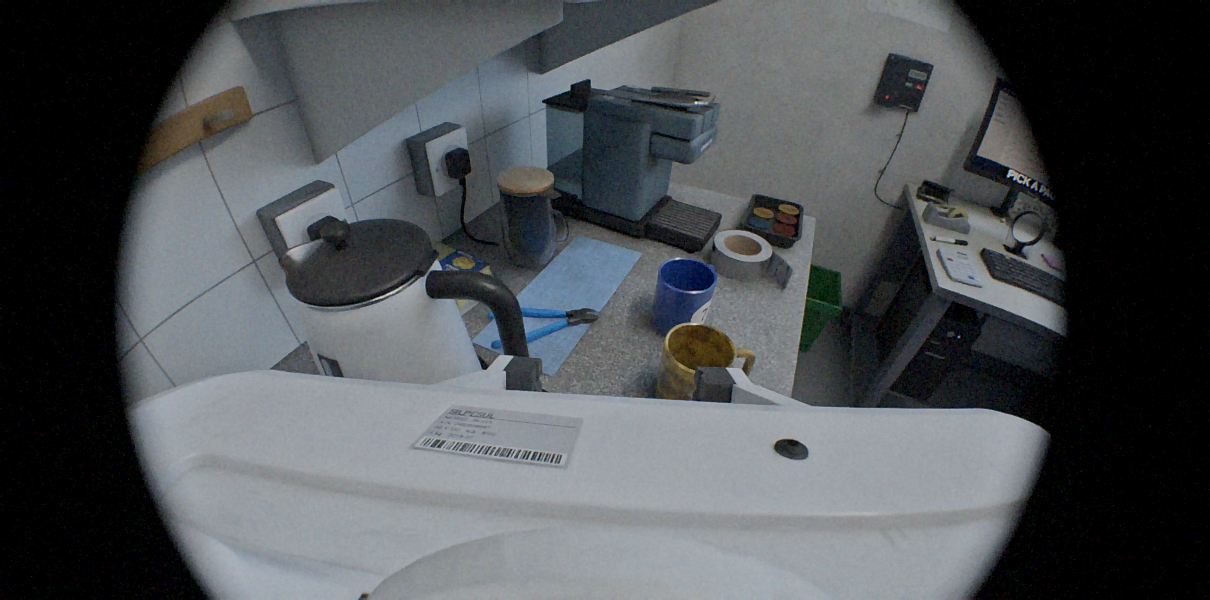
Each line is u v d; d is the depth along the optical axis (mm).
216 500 53
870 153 1500
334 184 515
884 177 1524
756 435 76
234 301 439
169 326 375
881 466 65
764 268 673
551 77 880
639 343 565
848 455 69
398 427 74
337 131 429
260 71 382
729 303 635
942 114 1302
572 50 782
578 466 65
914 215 1307
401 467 63
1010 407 1471
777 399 110
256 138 406
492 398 87
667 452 70
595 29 739
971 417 80
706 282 562
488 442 71
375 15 319
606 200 748
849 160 1552
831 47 1359
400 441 70
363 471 61
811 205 1726
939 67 1222
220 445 63
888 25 1230
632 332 581
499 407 83
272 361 507
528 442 71
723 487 61
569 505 57
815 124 1537
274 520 52
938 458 66
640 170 681
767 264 675
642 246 748
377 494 59
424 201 672
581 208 789
